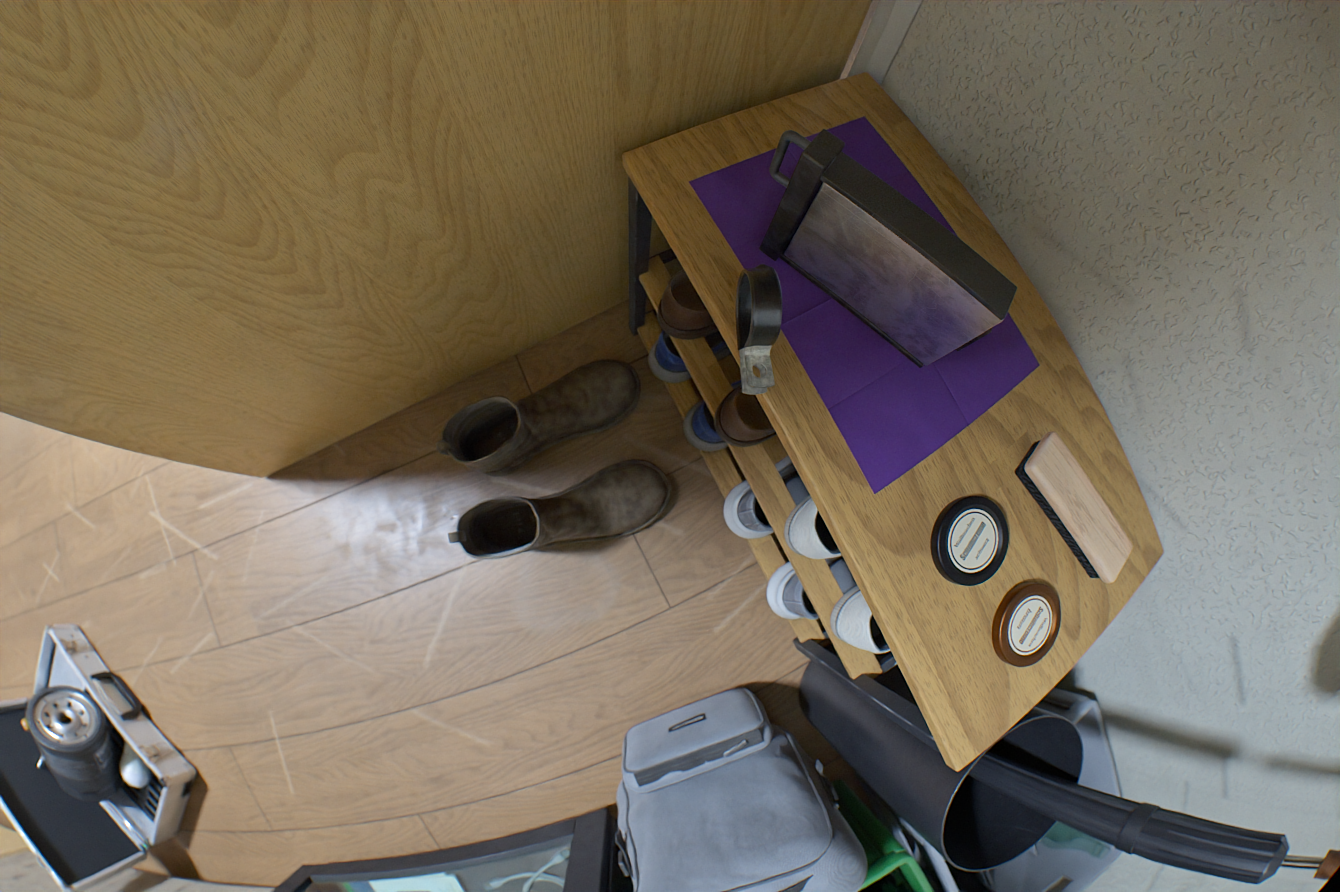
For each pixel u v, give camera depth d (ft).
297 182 1.115
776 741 1.709
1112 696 1.260
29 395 0.959
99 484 2.383
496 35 1.081
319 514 2.453
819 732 1.863
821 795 1.277
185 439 1.723
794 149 1.519
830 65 1.838
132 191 0.821
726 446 2.483
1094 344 1.230
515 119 1.348
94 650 1.869
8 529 2.094
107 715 1.486
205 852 1.380
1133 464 1.152
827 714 1.734
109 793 1.154
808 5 1.471
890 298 1.130
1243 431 0.735
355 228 1.369
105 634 1.957
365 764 1.897
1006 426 1.185
